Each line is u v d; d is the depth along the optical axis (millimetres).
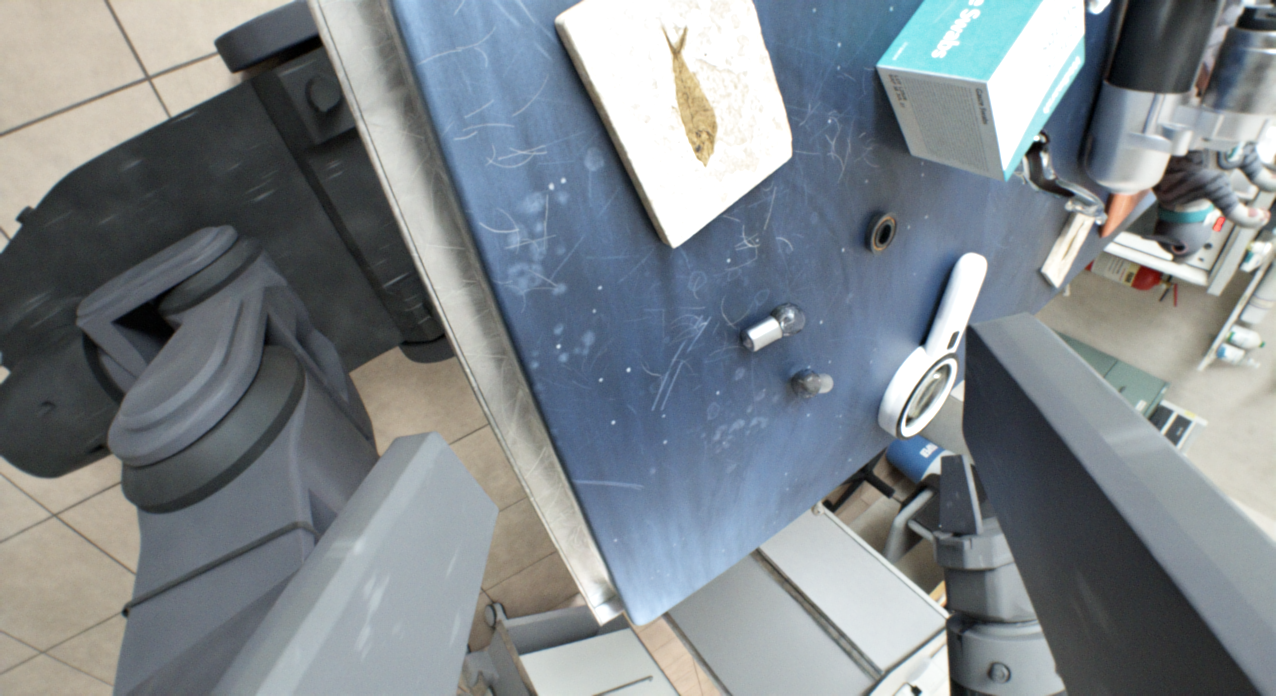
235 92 579
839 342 427
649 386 330
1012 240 546
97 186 537
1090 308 2588
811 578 1217
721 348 350
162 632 204
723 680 1257
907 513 1958
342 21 208
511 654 1391
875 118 330
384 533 61
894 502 2745
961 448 2519
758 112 266
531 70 208
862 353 458
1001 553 336
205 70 666
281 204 668
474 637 1603
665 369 331
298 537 233
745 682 1207
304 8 558
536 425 373
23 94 557
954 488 369
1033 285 656
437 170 258
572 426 312
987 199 468
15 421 455
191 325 342
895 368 511
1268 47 366
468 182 217
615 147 245
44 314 542
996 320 56
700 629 1346
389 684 54
